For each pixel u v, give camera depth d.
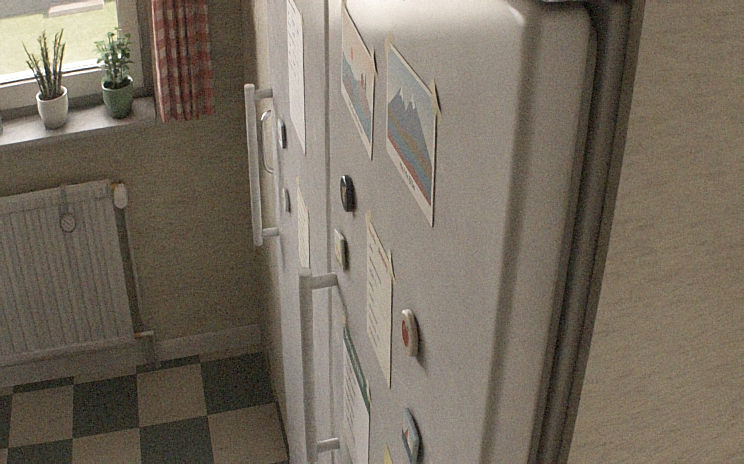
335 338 1.290
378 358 0.998
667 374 0.663
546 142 0.533
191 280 2.826
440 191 0.696
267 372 2.914
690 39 0.508
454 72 0.628
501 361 0.618
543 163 0.541
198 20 2.232
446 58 0.642
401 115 0.780
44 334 2.652
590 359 0.621
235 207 2.747
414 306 0.818
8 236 2.446
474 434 0.679
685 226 0.587
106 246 2.568
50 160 2.460
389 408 0.977
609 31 0.512
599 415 0.658
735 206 0.595
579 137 0.555
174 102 2.317
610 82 0.527
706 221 0.592
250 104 1.698
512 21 0.512
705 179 0.571
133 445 2.612
